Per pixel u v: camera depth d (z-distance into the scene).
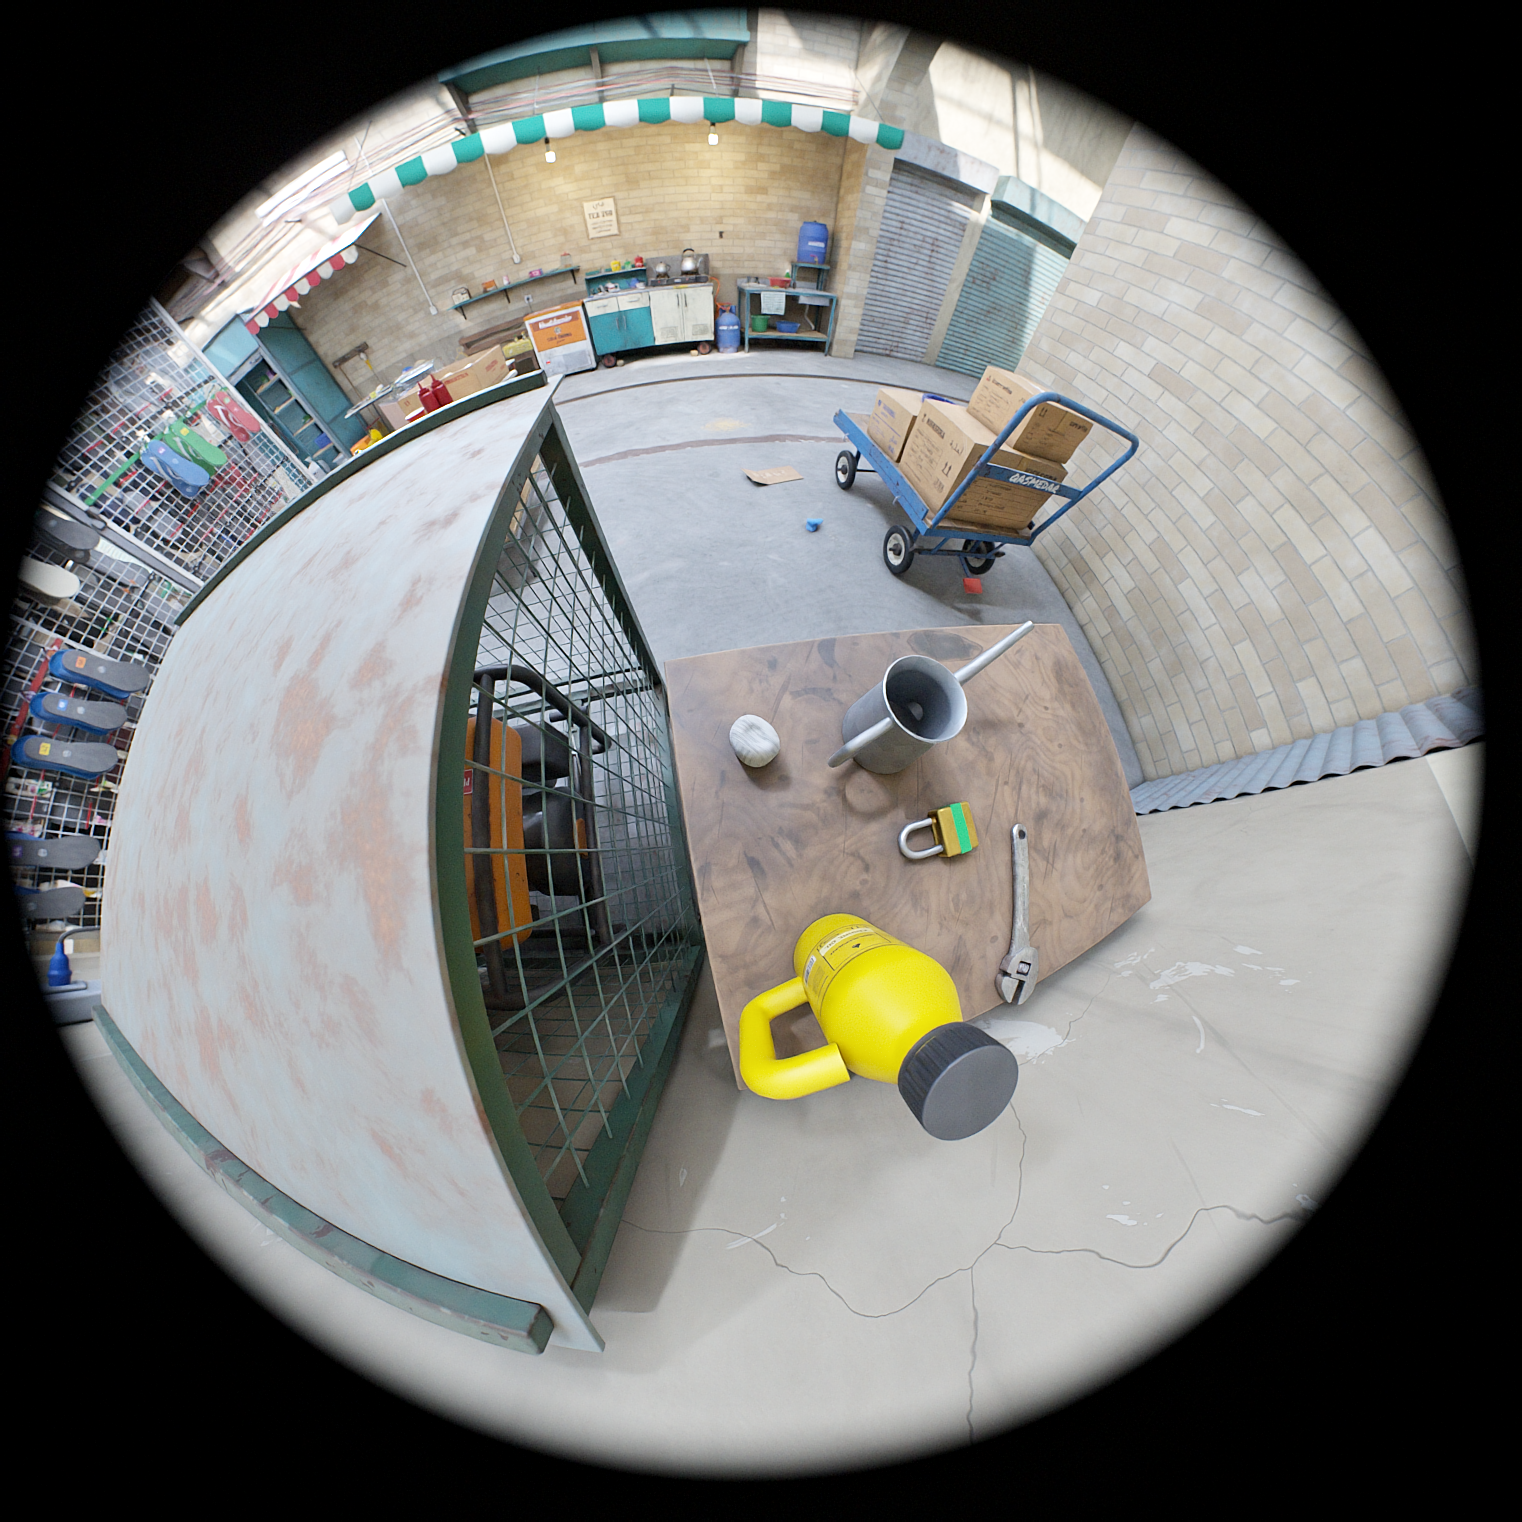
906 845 0.298
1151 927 0.255
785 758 0.337
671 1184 0.143
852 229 1.228
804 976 0.224
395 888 0.084
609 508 1.547
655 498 1.567
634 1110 0.188
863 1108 0.204
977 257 1.368
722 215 1.238
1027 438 0.670
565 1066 0.313
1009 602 1.409
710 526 1.487
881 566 1.429
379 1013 0.068
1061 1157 0.082
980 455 0.743
